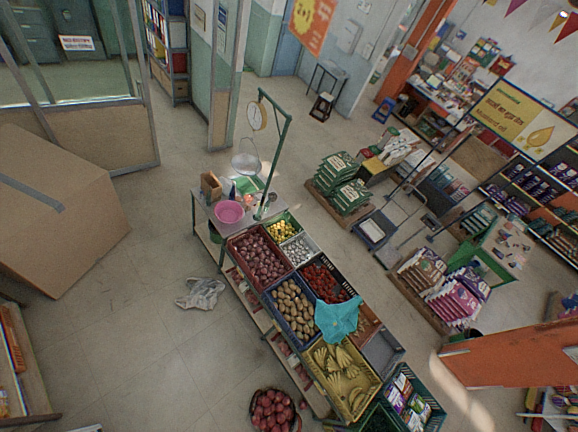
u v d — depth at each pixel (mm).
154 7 3352
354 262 3447
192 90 4147
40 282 1955
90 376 1993
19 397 1487
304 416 2262
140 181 3172
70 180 1922
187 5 3251
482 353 2550
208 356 2308
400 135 4669
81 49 2030
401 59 5950
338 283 2397
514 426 2788
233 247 2138
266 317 2510
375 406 1872
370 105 6641
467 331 2965
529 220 5303
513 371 2382
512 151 6713
